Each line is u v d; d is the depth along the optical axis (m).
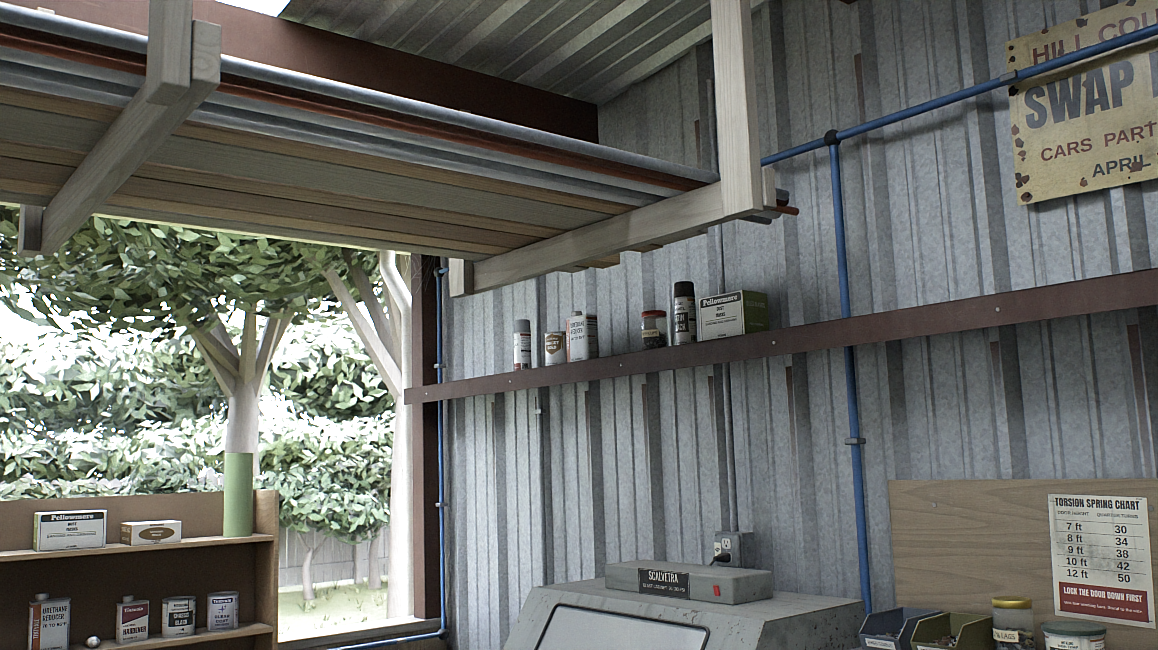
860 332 2.235
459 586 3.929
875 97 2.499
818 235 2.624
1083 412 2.039
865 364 2.483
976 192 2.236
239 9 2.576
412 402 3.931
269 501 3.391
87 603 3.096
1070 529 1.975
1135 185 1.976
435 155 1.893
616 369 2.922
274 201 2.173
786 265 2.677
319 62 2.711
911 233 2.399
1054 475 2.078
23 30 1.302
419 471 4.038
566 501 3.444
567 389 3.482
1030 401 2.133
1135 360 1.935
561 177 2.092
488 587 3.800
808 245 2.656
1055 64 2.051
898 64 2.456
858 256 2.522
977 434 2.227
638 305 3.159
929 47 2.387
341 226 2.423
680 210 2.217
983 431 2.216
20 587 2.980
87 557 3.114
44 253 2.225
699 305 2.704
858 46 2.528
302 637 3.599
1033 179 2.124
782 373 2.699
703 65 3.011
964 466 2.244
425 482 4.012
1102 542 1.923
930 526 2.229
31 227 2.153
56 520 2.933
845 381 2.529
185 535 3.322
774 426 2.710
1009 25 2.222
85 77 1.481
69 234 2.056
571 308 3.486
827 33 2.643
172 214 2.253
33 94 1.516
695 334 2.786
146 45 1.368
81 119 1.626
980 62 2.265
